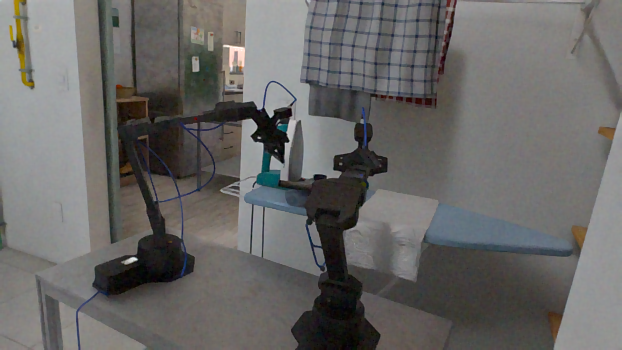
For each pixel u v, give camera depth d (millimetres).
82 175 2408
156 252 1234
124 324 1058
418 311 1179
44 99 2386
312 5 1279
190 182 4555
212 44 4613
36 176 2565
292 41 1743
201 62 4495
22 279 2480
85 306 1126
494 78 1487
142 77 4480
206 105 4711
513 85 1469
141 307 1096
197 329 1027
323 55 1301
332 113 1536
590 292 356
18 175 2630
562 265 1540
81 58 2243
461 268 1686
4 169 2670
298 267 1984
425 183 1665
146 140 4400
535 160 1496
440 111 1582
